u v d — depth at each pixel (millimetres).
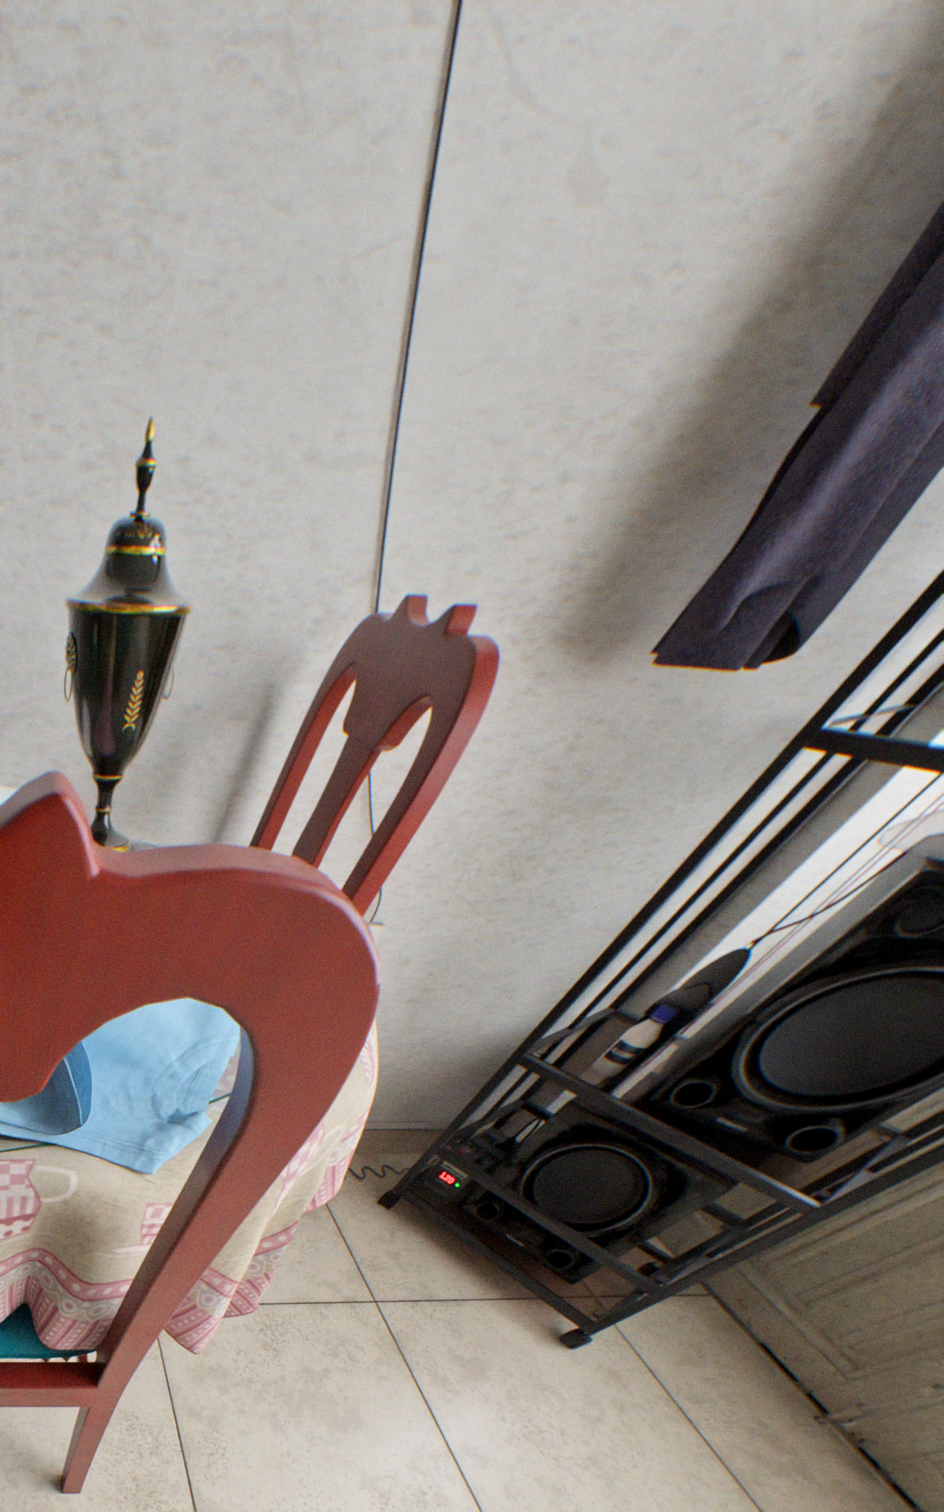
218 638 736
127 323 555
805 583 634
